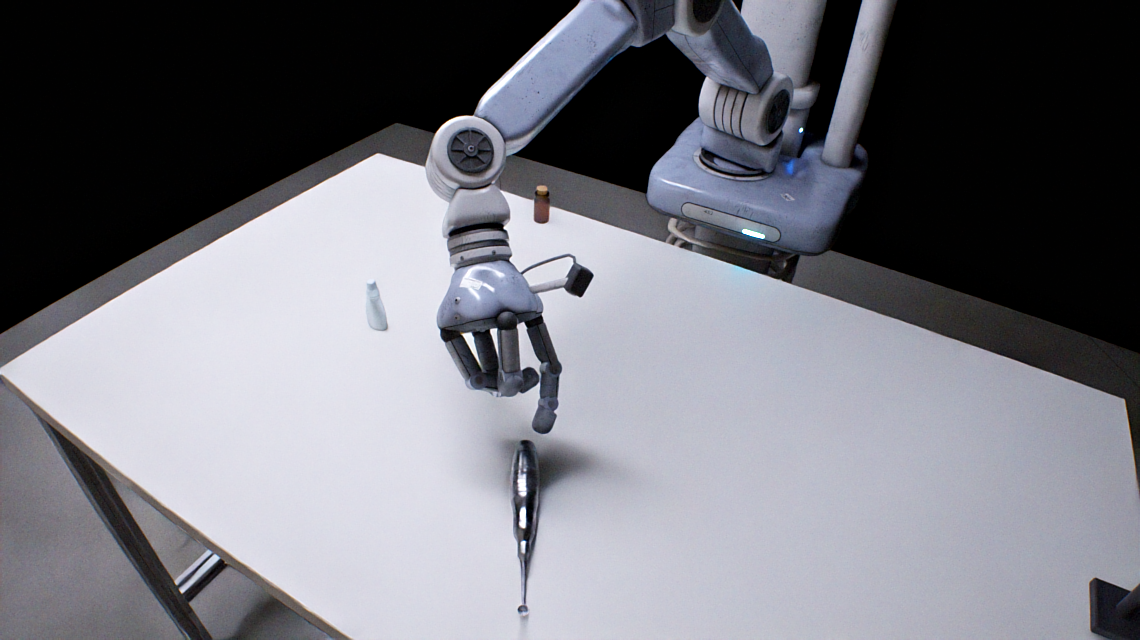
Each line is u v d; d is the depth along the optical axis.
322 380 0.770
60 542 1.375
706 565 0.610
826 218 0.990
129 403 0.721
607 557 0.612
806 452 0.724
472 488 0.665
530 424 0.736
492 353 0.664
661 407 0.767
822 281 2.359
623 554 0.615
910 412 0.780
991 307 2.296
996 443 0.745
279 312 0.864
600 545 0.621
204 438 0.690
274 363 0.788
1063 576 0.606
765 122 0.998
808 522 0.651
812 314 0.922
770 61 0.948
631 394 0.781
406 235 1.025
